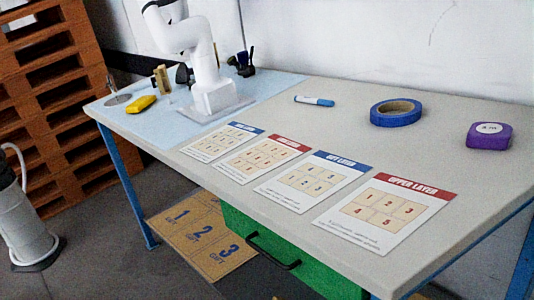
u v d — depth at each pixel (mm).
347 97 1121
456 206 669
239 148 1054
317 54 1301
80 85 2945
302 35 1316
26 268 2448
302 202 790
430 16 945
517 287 1017
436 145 823
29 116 2556
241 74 1505
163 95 1605
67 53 2508
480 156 756
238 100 1291
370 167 821
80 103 3092
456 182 716
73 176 2877
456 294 1304
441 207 674
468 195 682
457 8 888
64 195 2910
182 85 1642
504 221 825
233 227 1019
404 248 627
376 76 1153
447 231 631
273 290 1502
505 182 682
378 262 619
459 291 1287
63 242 2580
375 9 1054
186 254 1804
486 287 1191
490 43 868
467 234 617
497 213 637
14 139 2801
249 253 1694
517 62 843
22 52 3121
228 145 1081
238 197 871
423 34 980
